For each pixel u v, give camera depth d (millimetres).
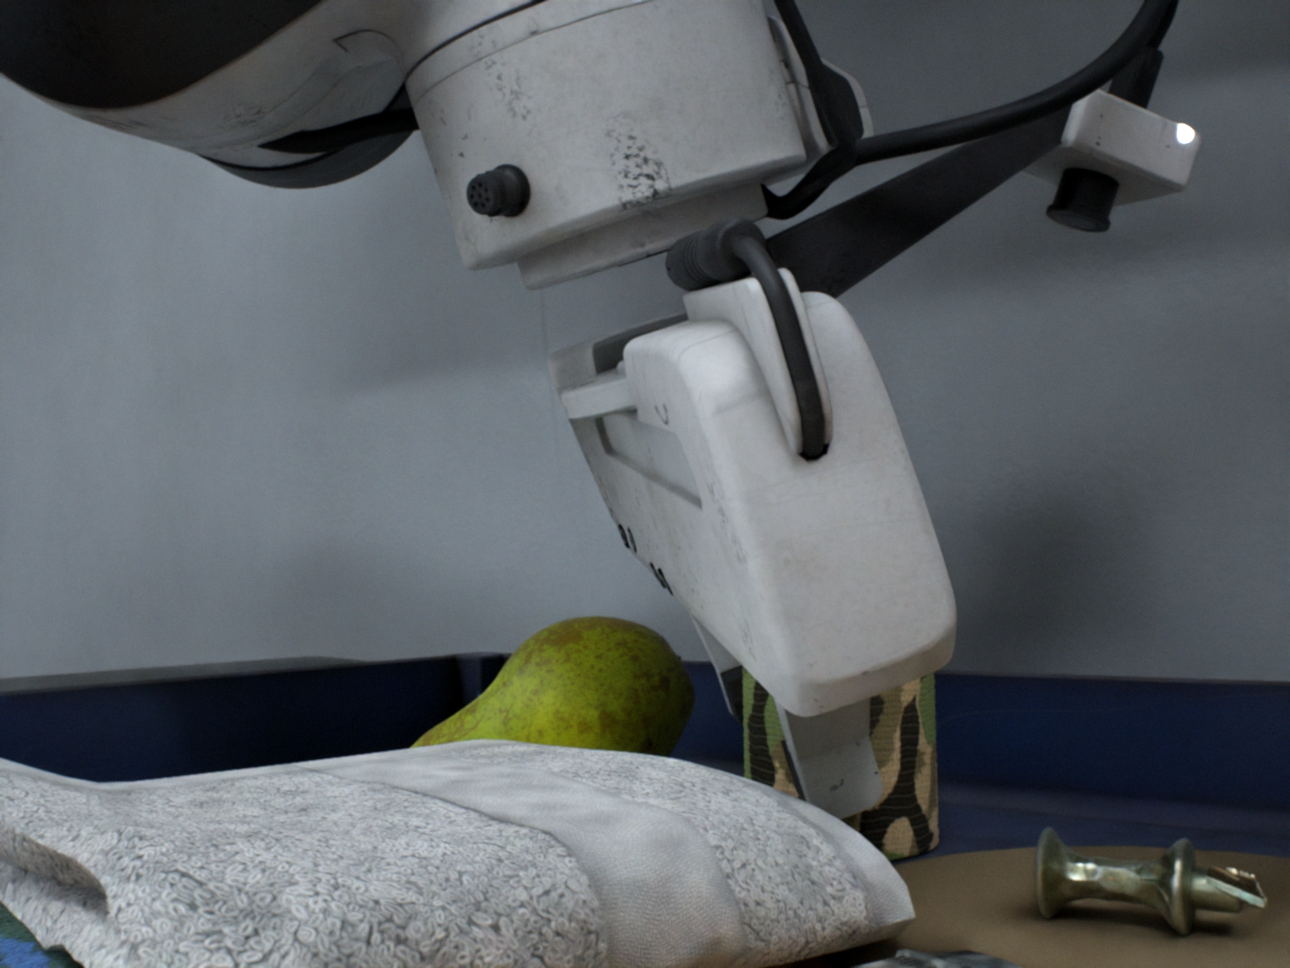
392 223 628
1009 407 421
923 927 235
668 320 337
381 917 149
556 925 164
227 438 712
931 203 300
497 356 576
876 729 300
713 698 434
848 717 274
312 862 158
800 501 213
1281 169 370
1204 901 223
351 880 155
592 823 188
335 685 448
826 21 473
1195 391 383
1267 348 370
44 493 851
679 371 220
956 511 431
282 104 293
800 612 214
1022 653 414
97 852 154
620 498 374
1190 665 381
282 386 681
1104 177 312
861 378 216
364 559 630
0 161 921
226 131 312
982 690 373
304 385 668
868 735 281
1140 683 344
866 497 215
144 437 770
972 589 426
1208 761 332
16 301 892
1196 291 384
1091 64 285
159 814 185
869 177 458
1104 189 313
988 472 425
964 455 430
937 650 220
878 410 216
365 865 160
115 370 796
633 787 217
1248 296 374
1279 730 321
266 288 695
